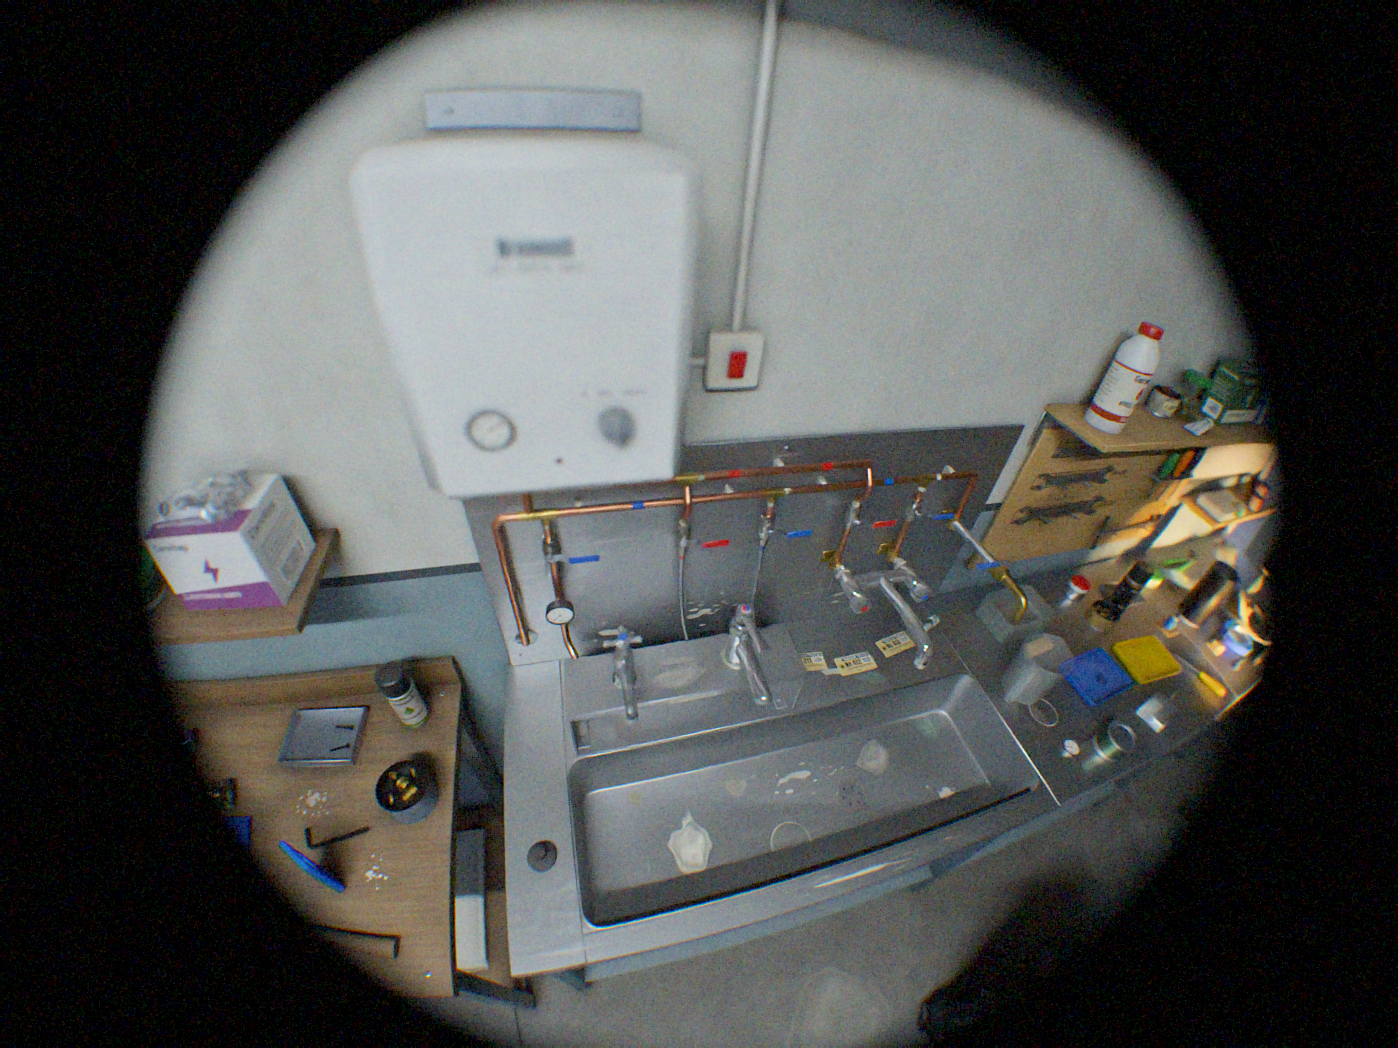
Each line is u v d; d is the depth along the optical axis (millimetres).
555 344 472
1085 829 1697
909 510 1055
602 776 1024
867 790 1098
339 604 872
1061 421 983
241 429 627
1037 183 695
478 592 943
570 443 544
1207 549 1669
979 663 1208
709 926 751
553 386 498
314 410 646
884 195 663
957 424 984
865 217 678
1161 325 953
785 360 795
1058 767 998
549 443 537
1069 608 1379
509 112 496
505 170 369
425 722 987
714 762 1114
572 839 838
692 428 832
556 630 1056
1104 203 739
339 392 642
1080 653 1250
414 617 941
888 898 1519
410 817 818
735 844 991
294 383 615
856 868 835
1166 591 1467
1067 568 1517
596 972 1162
